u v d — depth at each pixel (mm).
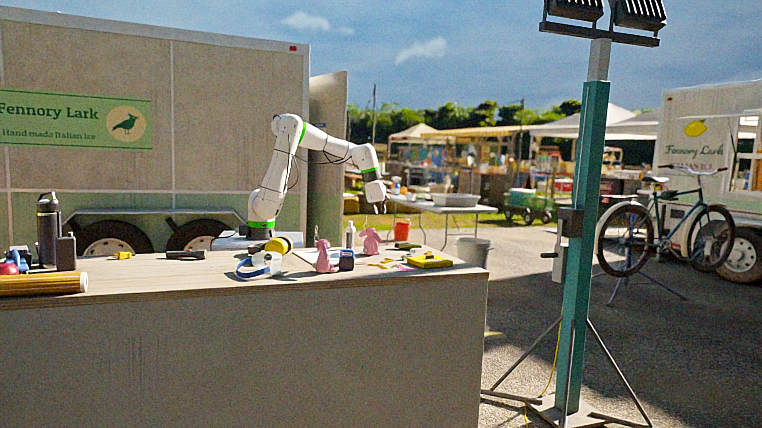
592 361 3537
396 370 2012
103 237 4312
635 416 2812
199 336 1714
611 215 4543
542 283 5639
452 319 2076
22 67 4139
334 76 4827
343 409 1949
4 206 4220
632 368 3452
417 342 2030
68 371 1584
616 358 3611
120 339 1625
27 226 4296
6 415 1540
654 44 2630
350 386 1947
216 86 4684
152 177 4591
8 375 1527
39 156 4260
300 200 5109
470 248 5545
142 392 1672
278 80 4879
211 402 1759
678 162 6979
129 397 1659
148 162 4562
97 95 4346
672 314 4714
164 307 1660
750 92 6134
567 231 2581
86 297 1572
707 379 3339
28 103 4180
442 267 2145
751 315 4803
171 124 4586
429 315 2033
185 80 4583
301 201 5114
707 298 5330
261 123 4874
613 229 9965
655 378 3312
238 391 1789
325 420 1927
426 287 2011
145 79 4466
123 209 4506
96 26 4279
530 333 4034
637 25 2550
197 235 4582
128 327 1629
